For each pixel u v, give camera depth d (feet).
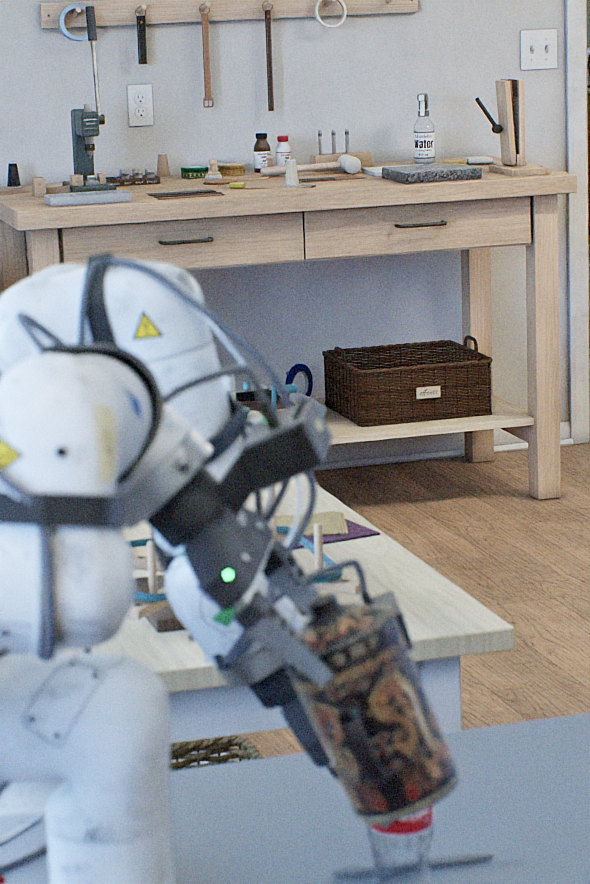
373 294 22.315
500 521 20.228
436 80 22.066
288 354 22.190
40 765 4.711
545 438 20.826
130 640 8.894
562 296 22.883
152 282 5.543
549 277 20.526
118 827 4.722
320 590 9.068
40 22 20.890
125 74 21.204
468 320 22.232
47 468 4.103
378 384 20.624
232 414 5.750
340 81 21.798
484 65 22.174
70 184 20.130
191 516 4.915
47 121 21.086
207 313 5.505
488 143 22.343
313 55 21.674
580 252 22.798
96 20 20.968
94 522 4.112
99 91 21.167
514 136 20.592
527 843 6.431
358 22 21.734
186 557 4.890
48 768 4.718
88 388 4.150
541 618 17.326
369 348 21.736
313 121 21.801
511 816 6.632
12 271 20.837
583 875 6.199
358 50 21.788
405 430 20.498
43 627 4.128
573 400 23.078
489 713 15.256
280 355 22.169
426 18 21.916
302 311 22.144
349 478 22.039
